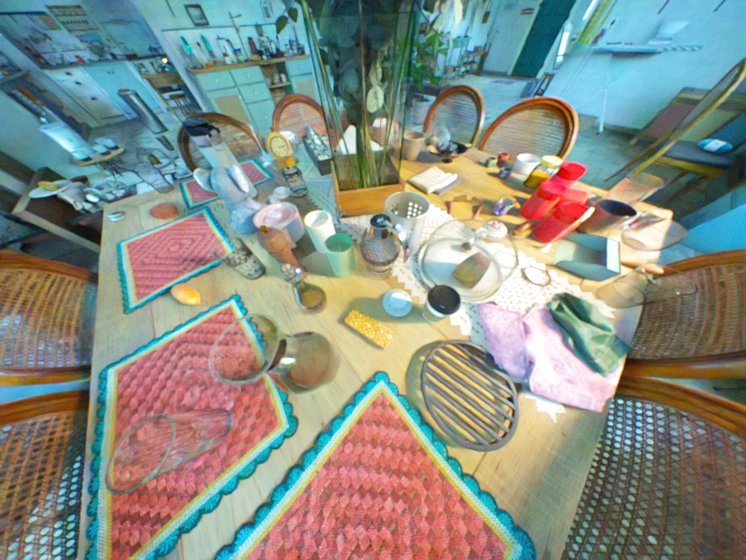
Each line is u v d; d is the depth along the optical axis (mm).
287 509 251
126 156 2999
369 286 461
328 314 421
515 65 5468
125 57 4051
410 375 343
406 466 271
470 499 249
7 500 271
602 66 2636
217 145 535
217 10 2351
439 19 324
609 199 489
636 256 483
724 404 240
